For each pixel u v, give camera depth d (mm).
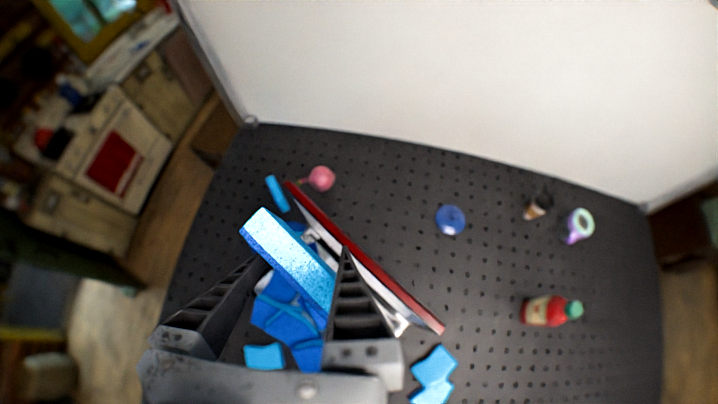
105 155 1128
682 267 1012
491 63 457
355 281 145
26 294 1272
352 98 679
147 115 1498
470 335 544
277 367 504
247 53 572
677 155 392
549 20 314
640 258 575
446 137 735
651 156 454
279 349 528
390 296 479
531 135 609
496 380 486
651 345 434
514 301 571
